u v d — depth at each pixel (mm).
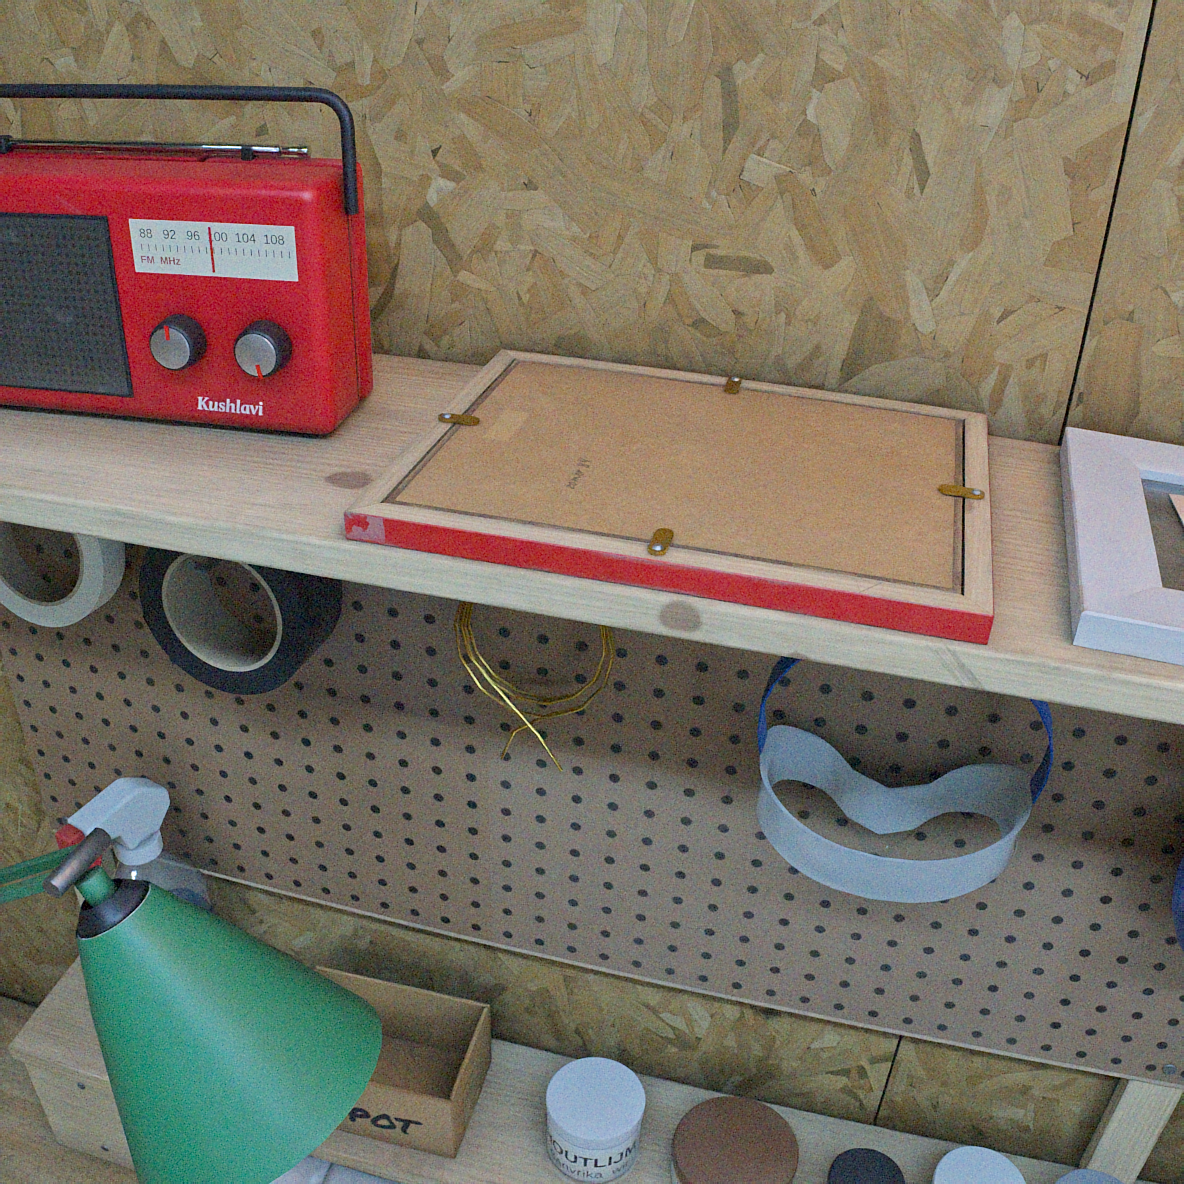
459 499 523
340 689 829
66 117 688
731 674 735
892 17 546
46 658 898
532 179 635
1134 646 455
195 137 673
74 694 910
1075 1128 895
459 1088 893
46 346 597
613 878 851
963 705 701
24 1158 1062
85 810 840
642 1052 981
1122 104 537
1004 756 711
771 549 493
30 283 580
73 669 896
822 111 577
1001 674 463
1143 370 598
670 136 604
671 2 569
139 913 556
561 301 667
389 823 884
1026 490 578
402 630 787
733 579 478
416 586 518
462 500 522
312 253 546
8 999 1218
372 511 512
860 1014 856
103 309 579
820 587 469
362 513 510
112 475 568
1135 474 564
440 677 798
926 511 525
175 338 565
